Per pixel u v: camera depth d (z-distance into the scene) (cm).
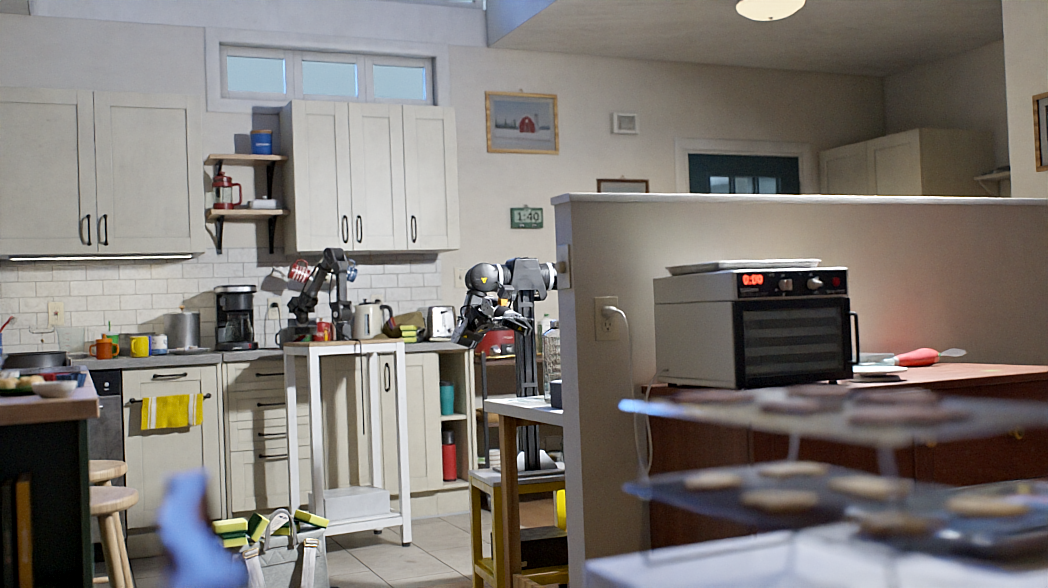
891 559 77.2
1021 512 88.0
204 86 536.2
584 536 265.4
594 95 628.2
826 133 698.6
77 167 479.7
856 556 113.6
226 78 547.7
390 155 540.3
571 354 269.2
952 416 84.3
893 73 711.2
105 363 453.4
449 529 503.6
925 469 249.7
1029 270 332.6
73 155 479.2
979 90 644.4
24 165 470.8
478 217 595.1
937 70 675.1
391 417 521.8
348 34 567.5
